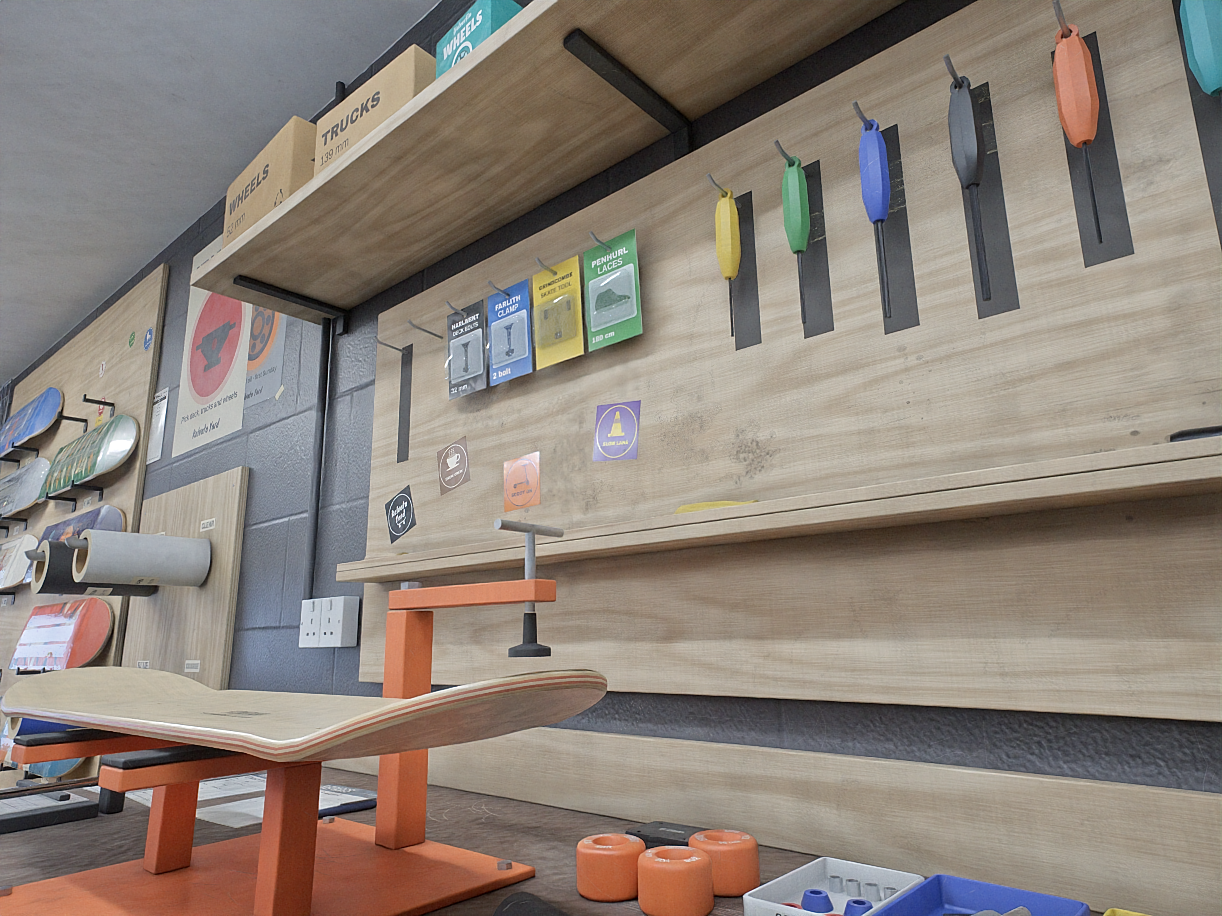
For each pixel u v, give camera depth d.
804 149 0.857
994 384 0.684
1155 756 0.592
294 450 1.624
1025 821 0.622
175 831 0.713
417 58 1.085
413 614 0.805
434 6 1.517
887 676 0.705
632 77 0.914
